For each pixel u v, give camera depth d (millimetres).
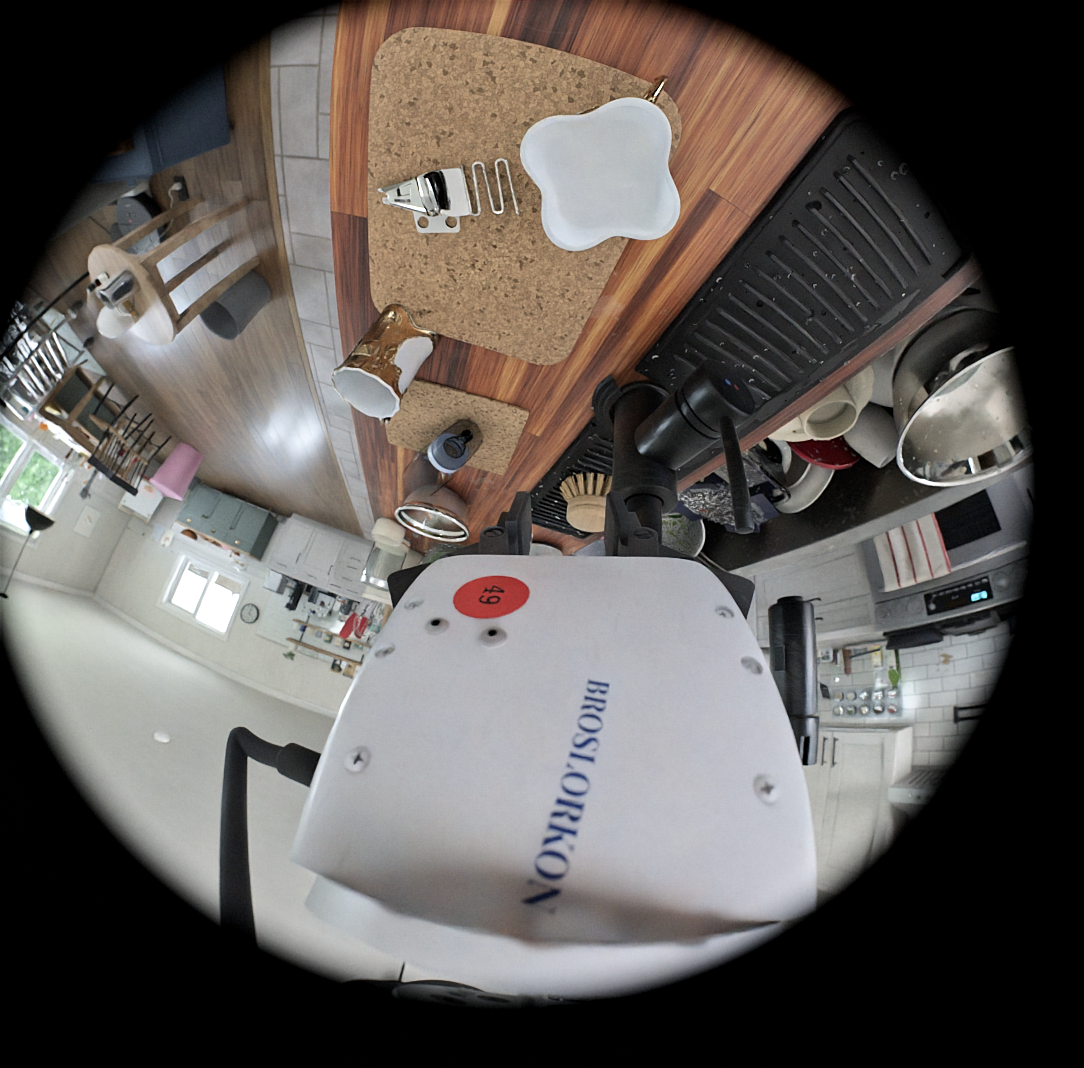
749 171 110
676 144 110
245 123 549
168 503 4204
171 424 2715
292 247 999
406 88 103
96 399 2491
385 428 412
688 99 89
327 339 1432
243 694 3202
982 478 206
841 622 1130
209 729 1971
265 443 2599
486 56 87
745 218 133
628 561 100
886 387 331
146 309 679
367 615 890
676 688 52
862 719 1086
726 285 172
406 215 174
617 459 248
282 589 4154
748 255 150
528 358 268
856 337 161
